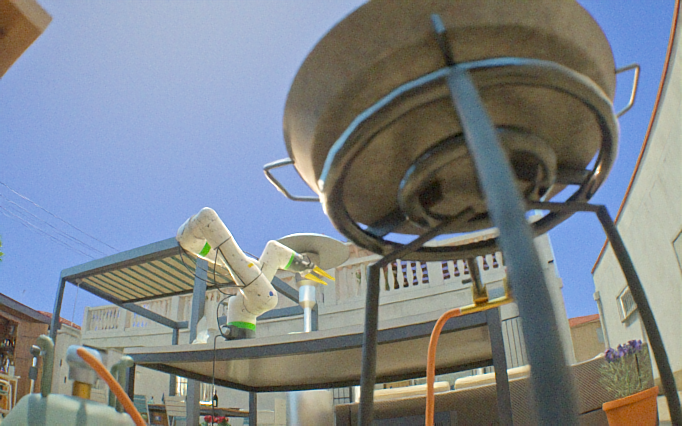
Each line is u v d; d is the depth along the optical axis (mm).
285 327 8593
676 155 3639
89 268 5249
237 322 1789
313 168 531
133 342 10187
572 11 353
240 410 4771
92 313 11604
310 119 468
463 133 420
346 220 538
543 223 590
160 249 4729
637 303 440
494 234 7732
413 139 490
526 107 443
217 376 2507
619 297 6673
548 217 582
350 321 8081
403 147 502
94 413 467
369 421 535
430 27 357
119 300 6618
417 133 481
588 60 374
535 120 462
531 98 430
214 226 1688
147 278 5710
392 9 367
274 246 2038
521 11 341
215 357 1731
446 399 2548
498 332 1310
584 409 2105
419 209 526
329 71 420
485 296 782
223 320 7487
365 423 532
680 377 3935
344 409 2795
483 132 260
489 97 430
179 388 8949
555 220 572
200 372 2381
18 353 6250
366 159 519
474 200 614
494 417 2354
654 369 4995
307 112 467
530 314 176
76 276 5463
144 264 5269
